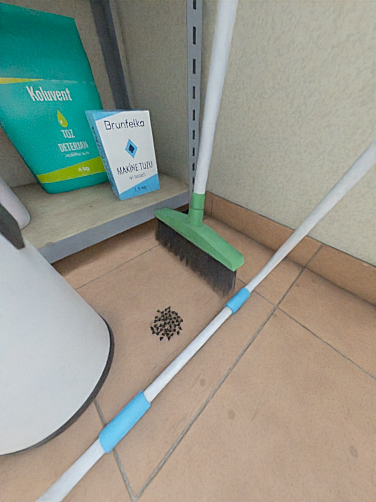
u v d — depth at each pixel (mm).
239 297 328
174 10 361
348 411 230
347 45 226
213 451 202
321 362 271
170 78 449
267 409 230
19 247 131
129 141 385
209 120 240
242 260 315
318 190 329
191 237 348
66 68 362
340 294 364
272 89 305
